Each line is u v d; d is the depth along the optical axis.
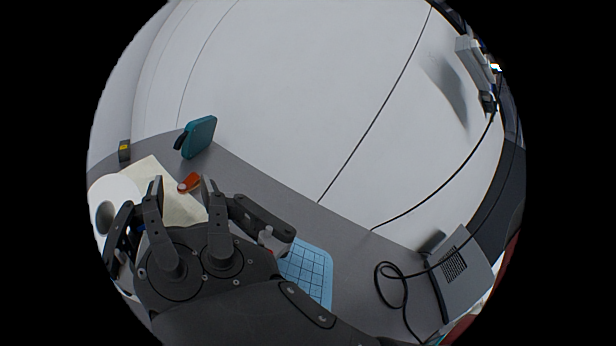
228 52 0.325
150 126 0.472
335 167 0.462
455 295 0.146
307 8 0.236
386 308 0.191
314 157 0.457
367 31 0.258
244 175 0.372
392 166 0.435
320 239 0.324
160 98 0.396
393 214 0.510
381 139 0.406
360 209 0.515
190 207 0.194
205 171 0.289
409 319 0.153
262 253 0.063
